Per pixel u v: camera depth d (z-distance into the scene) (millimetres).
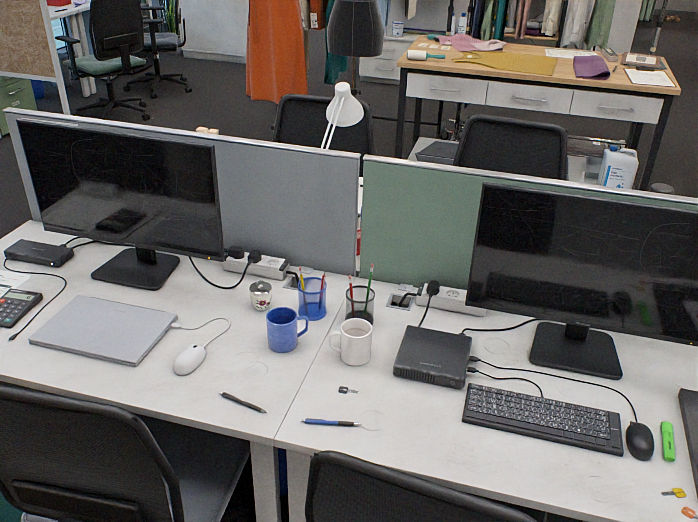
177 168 1760
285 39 3953
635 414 1535
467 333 1793
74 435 1241
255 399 1551
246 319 1820
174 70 6549
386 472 1073
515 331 1807
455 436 1468
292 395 1566
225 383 1595
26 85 4995
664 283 1549
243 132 5117
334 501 1187
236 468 1733
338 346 1729
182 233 1872
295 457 1506
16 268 2009
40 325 1771
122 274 1972
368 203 1882
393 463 1397
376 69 6250
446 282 1947
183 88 6047
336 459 1097
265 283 1846
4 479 1444
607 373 1645
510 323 1838
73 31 5412
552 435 1461
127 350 1664
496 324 1832
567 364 1671
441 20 6329
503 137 2654
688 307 1564
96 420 1198
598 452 1439
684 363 1709
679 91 3314
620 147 4737
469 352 1666
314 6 4399
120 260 2040
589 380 1642
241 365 1654
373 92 6105
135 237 1928
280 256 2066
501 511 1015
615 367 1666
